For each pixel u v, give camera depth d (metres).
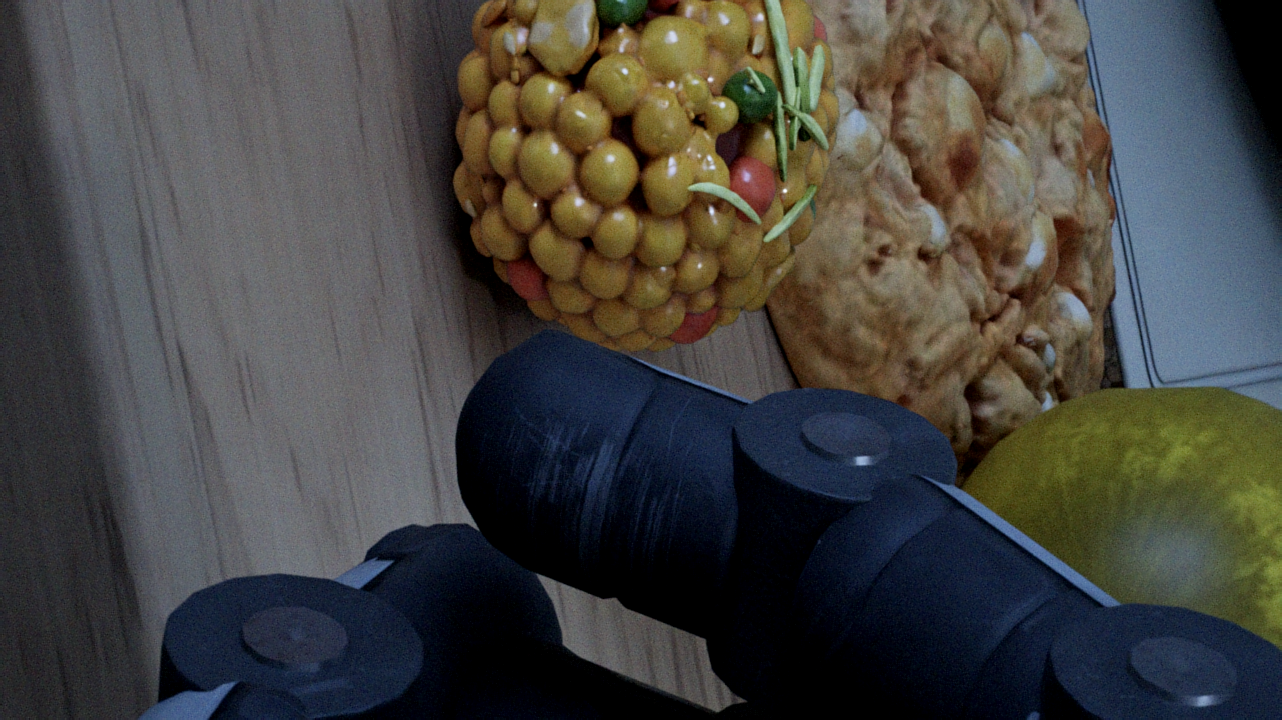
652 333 0.394
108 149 0.348
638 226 0.385
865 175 0.458
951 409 0.470
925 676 0.251
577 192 0.384
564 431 0.271
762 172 0.388
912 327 0.462
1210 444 0.447
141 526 0.343
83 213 0.344
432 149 0.400
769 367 0.462
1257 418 0.457
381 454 0.379
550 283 0.391
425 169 0.398
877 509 0.260
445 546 0.295
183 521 0.347
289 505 0.363
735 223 0.389
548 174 0.384
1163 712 0.239
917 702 0.252
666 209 0.383
